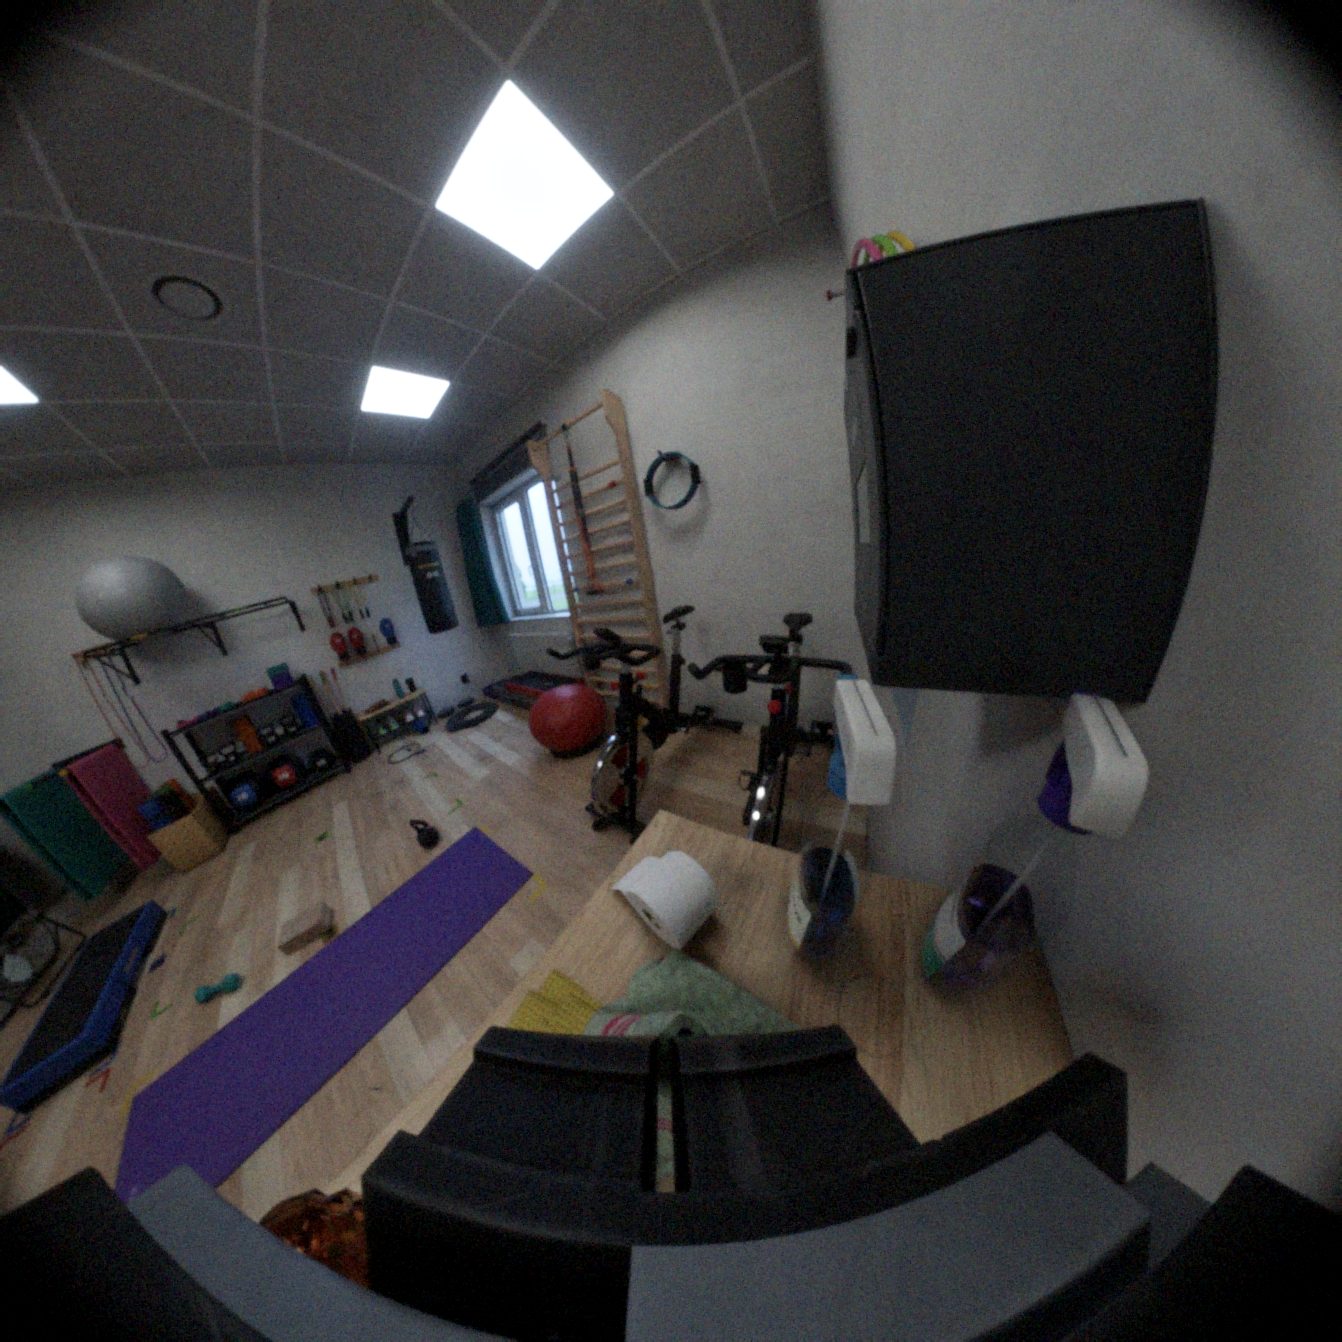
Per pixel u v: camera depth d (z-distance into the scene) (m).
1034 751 0.217
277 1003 0.468
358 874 1.101
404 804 1.665
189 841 0.901
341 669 2.271
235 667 1.492
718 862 0.333
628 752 1.356
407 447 2.277
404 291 0.835
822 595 1.542
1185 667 0.072
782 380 1.210
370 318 0.890
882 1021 0.140
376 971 0.679
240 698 1.523
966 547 0.150
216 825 1.129
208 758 1.283
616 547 2.064
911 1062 0.108
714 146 0.485
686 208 0.749
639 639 2.408
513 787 1.795
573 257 0.945
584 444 2.000
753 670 0.818
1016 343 0.087
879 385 0.142
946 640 0.176
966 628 0.165
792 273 0.933
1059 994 0.097
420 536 2.856
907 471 0.155
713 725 2.128
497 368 1.668
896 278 0.105
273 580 1.711
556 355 1.701
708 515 1.732
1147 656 0.093
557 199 0.639
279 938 0.654
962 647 0.171
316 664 2.072
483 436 2.592
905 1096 0.091
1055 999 0.096
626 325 1.463
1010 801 0.243
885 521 0.175
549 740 1.894
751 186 0.639
